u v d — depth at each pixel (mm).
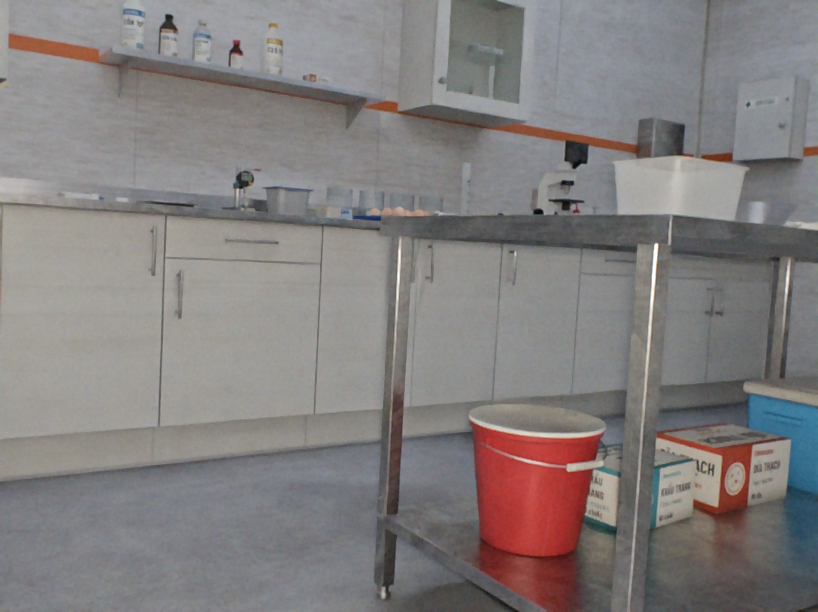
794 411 2183
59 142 3034
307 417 3080
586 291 3787
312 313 2981
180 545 2056
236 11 3375
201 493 2482
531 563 1554
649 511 1206
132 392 2633
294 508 2390
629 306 3967
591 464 1555
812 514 1965
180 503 2379
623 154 4779
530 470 1554
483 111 3781
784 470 2081
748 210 1524
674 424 3944
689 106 5082
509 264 3503
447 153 4053
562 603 1382
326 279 3001
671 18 4914
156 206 2585
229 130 3403
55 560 1920
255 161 3481
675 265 4139
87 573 1857
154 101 3218
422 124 3953
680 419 4079
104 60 3053
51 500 2343
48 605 1689
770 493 2054
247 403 2865
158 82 3221
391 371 1768
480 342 3449
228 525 2218
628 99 4762
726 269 4387
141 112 3193
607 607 1376
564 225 1304
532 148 4371
